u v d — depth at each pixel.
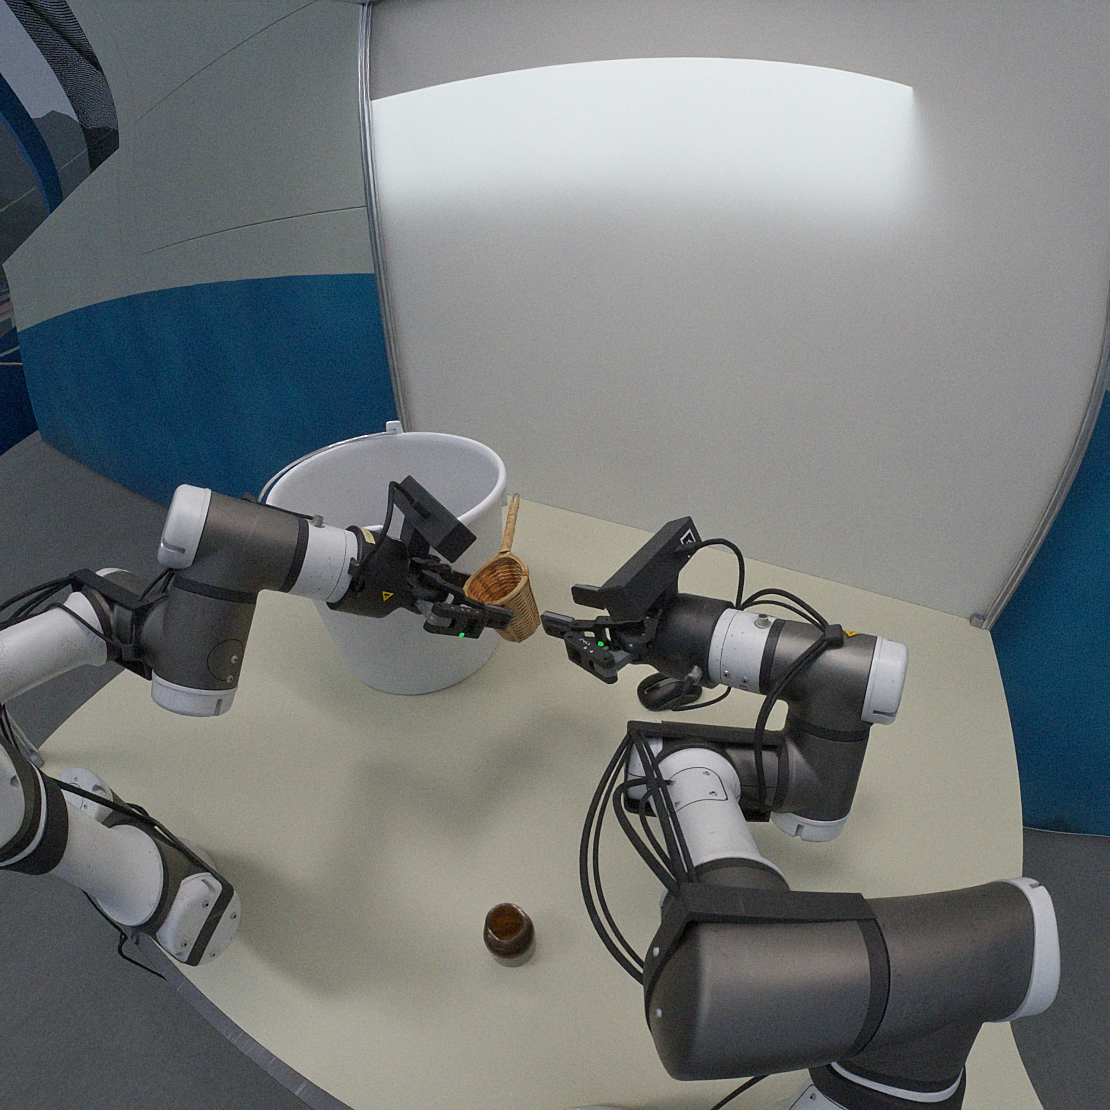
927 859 0.482
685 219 0.691
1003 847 0.472
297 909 0.444
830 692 0.321
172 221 1.284
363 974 0.399
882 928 0.143
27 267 2.176
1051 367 0.555
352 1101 0.274
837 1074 0.134
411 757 0.608
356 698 0.679
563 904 0.470
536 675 0.724
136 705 0.635
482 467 0.720
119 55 0.955
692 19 0.509
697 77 0.565
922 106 0.451
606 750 0.623
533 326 0.899
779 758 0.336
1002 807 0.518
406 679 0.662
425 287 0.948
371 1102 0.278
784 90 0.529
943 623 0.811
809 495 0.843
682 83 0.578
